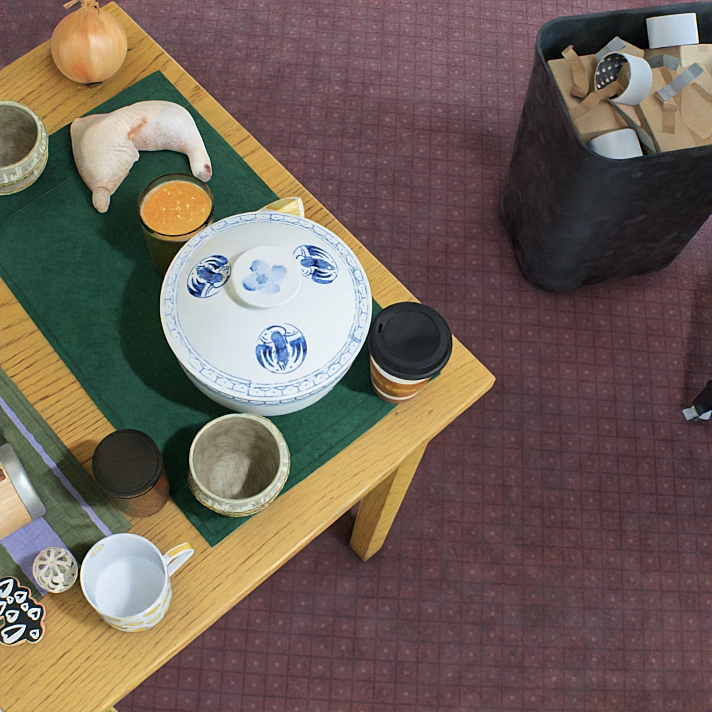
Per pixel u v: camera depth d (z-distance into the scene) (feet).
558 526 6.316
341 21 7.729
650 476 6.491
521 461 6.464
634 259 6.722
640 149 5.592
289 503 3.733
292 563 6.099
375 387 3.858
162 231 3.731
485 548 6.227
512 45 7.768
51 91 4.354
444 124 7.419
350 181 7.164
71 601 3.528
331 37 7.659
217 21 7.641
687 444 6.596
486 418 6.558
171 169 4.232
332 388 3.700
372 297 4.073
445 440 6.478
